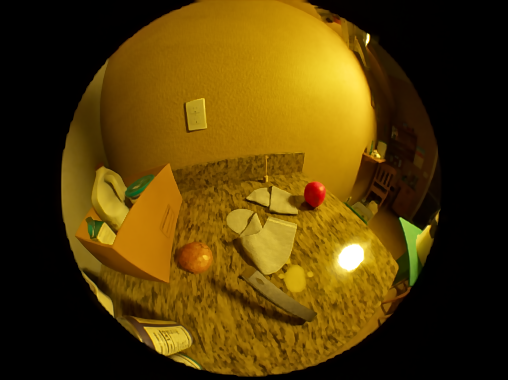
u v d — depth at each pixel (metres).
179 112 0.271
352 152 0.622
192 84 0.230
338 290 0.094
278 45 0.182
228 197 0.370
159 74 0.150
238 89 0.287
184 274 0.147
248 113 0.345
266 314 0.091
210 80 0.242
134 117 0.197
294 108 0.369
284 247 0.206
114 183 0.143
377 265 0.086
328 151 0.539
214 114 0.316
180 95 0.238
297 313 0.072
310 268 0.156
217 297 0.118
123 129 0.191
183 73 0.191
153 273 0.093
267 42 0.170
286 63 0.244
